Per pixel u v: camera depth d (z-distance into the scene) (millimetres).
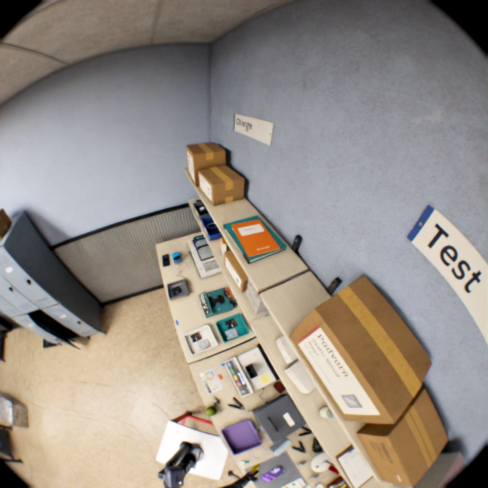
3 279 698
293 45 373
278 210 875
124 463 803
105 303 2196
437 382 236
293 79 470
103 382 1480
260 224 893
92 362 1618
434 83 121
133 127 1076
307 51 350
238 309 1440
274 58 479
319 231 661
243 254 769
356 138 389
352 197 480
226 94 921
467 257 192
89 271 1736
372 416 237
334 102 391
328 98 401
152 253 2023
